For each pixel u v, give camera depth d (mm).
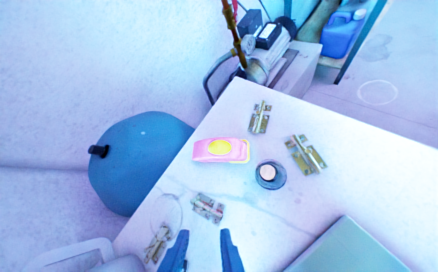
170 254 110
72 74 419
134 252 274
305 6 1235
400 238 152
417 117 819
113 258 259
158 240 250
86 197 485
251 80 687
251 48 554
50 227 357
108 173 363
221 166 263
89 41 411
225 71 902
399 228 155
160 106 687
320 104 1054
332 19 818
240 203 228
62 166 517
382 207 165
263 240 200
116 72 494
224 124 292
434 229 146
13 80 351
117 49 465
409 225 153
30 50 347
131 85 549
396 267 138
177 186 287
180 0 526
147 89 601
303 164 210
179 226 256
